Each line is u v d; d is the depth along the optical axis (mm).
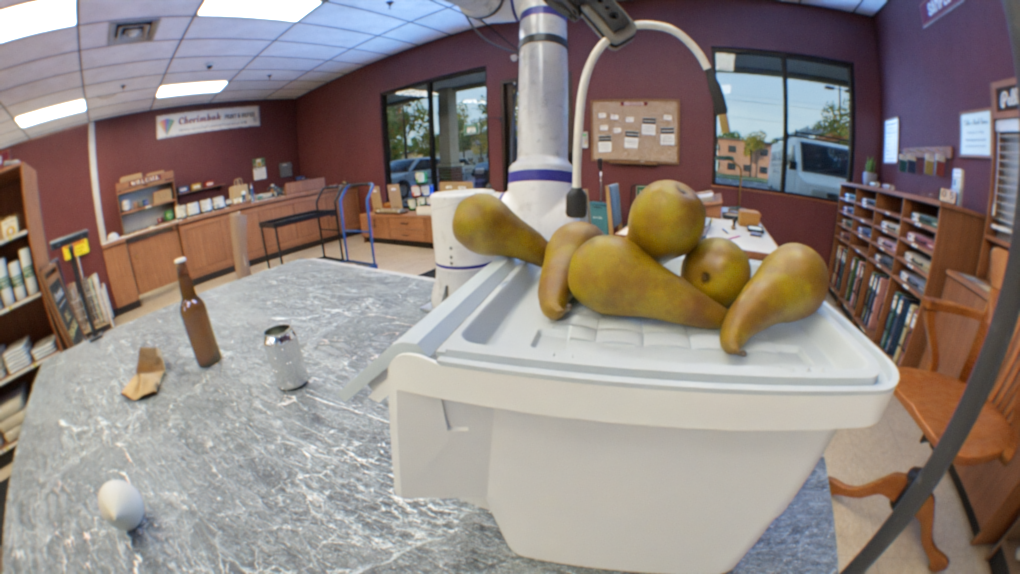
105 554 175
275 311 944
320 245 5548
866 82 2131
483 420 235
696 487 217
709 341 240
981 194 901
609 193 2750
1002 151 629
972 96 795
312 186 5238
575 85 3708
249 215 4350
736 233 1759
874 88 2103
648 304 252
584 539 273
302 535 313
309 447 453
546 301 280
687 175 3467
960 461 377
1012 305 70
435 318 243
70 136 1760
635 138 3594
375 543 320
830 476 971
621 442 216
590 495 244
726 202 3349
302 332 814
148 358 551
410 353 208
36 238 852
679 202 244
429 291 1069
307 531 319
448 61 4352
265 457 420
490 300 286
